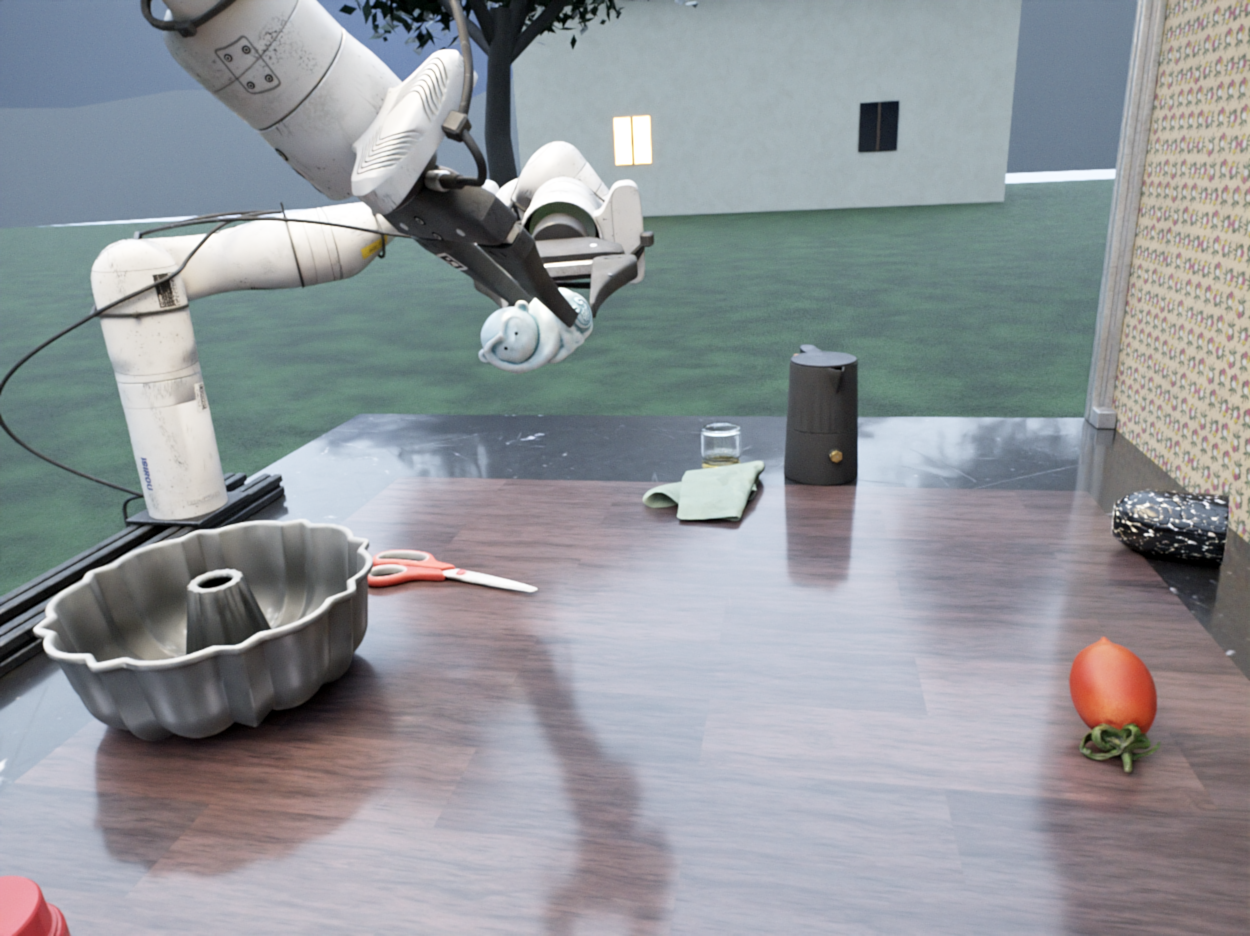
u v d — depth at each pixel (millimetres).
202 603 724
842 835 561
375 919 515
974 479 1161
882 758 630
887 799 590
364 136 443
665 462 1290
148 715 656
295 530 860
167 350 1011
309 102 428
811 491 1142
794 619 827
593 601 881
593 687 735
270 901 532
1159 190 1189
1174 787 587
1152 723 612
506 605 882
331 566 851
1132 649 749
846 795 596
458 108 437
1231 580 862
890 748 640
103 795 634
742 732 667
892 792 596
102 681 651
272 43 407
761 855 548
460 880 541
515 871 545
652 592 893
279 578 869
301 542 863
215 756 671
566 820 586
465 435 1476
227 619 731
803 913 504
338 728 697
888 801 588
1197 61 1081
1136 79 1207
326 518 1142
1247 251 952
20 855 580
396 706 723
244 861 565
